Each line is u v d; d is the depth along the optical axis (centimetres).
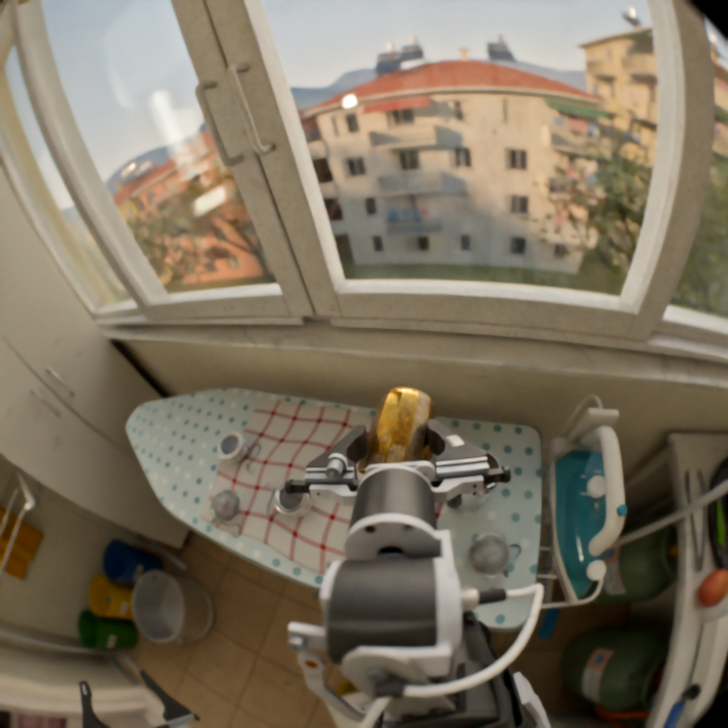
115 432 91.2
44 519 75.3
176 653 82.8
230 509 48.5
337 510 45.0
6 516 48.0
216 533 45.6
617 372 33.3
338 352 51.3
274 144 30.3
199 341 64.8
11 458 49.0
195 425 65.1
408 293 43.2
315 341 54.1
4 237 41.5
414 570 10.5
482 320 41.9
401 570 10.6
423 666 7.0
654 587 35.4
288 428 58.7
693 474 30.1
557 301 34.7
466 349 44.4
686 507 26.0
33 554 60.8
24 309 54.0
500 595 9.7
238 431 61.1
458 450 21.8
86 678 43.1
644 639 26.5
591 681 29.7
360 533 14.3
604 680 25.5
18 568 50.9
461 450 21.7
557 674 49.8
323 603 9.8
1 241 40.9
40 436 60.8
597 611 61.3
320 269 44.6
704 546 18.9
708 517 22.0
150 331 77.1
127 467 95.7
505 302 38.0
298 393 78.0
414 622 8.2
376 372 60.4
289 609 98.4
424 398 29.9
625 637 33.1
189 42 18.9
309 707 64.5
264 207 38.4
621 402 42.1
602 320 32.8
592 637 47.5
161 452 61.6
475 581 32.2
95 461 81.7
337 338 53.2
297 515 43.9
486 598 9.9
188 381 100.4
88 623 73.3
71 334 72.3
